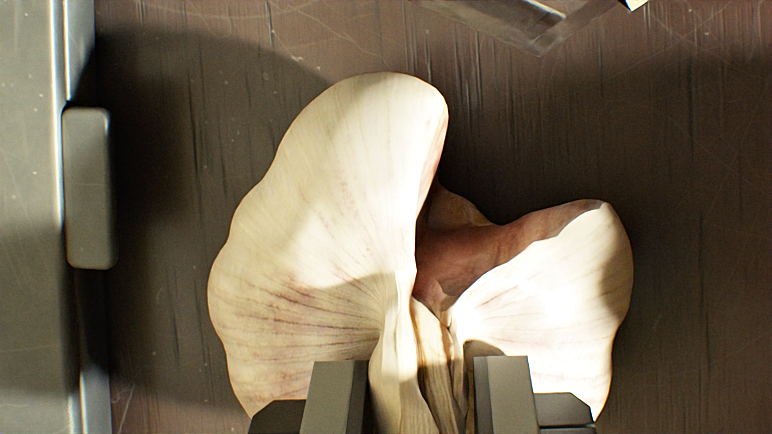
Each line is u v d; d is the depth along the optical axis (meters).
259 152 0.231
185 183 0.235
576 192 0.221
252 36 0.227
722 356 0.221
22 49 0.217
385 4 0.221
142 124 0.234
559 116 0.219
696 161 0.216
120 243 0.239
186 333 0.240
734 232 0.217
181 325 0.240
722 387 0.222
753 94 0.212
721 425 0.223
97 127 0.218
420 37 0.221
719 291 0.219
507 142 0.222
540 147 0.221
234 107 0.230
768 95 0.211
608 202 0.220
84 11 0.226
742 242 0.217
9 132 0.220
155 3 0.229
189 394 0.242
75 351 0.228
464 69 0.221
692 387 0.223
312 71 0.226
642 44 0.214
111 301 0.242
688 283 0.220
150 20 0.230
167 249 0.238
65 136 0.219
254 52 0.227
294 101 0.228
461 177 0.224
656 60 0.214
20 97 0.219
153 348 0.242
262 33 0.227
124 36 0.232
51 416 0.229
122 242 0.239
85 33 0.227
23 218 0.223
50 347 0.226
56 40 0.216
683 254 0.219
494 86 0.220
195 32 0.229
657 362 0.223
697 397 0.223
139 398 0.244
